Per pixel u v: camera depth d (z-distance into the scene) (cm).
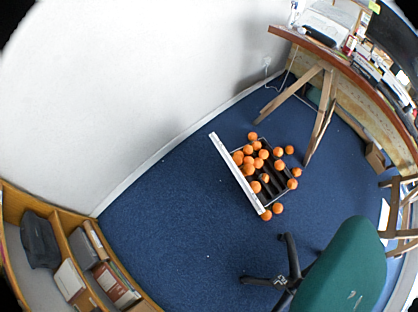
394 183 68.9
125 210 80.9
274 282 39.4
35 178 28.8
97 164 58.3
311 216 82.1
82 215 61.8
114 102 47.3
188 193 87.9
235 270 68.8
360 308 14.3
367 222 29.8
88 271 52.4
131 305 48.4
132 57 39.7
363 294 17.3
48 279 19.7
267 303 58.1
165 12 33.0
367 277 20.2
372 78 28.3
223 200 86.8
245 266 69.8
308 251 71.9
